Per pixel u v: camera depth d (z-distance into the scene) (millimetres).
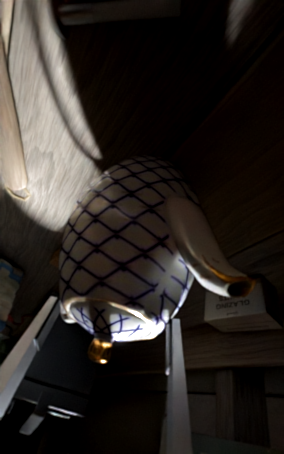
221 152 210
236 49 155
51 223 344
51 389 439
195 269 121
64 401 439
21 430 423
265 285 317
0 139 215
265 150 200
